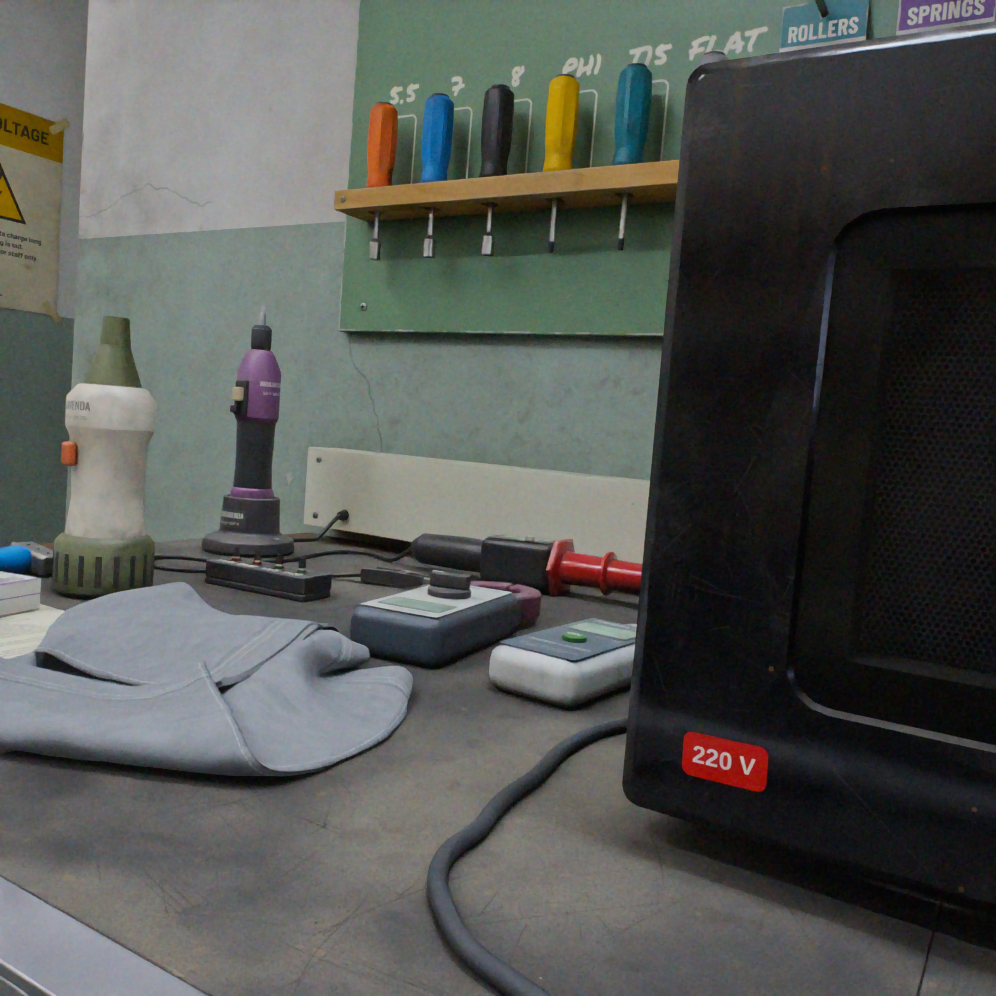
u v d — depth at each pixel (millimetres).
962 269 279
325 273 1167
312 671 494
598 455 970
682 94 897
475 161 1025
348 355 1149
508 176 933
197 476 1301
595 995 247
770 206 301
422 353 1089
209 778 370
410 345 1098
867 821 289
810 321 295
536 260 987
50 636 484
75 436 676
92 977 237
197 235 1291
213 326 1277
